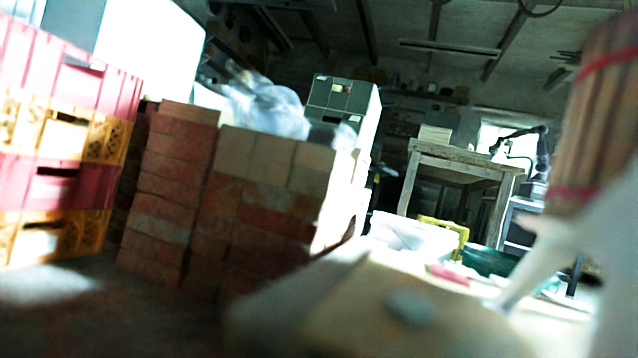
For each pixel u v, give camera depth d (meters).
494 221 1.856
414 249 1.195
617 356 0.309
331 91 1.474
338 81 1.469
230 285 0.893
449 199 4.898
